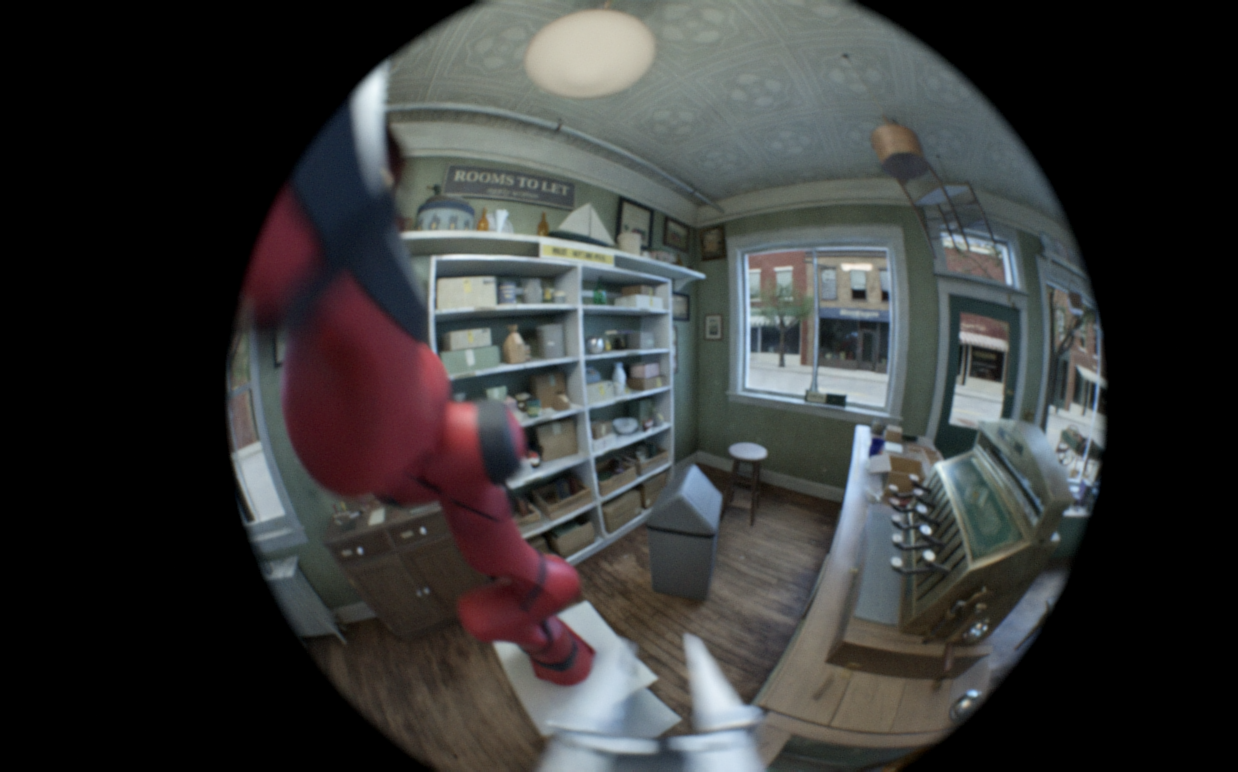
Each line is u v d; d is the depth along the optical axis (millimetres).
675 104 940
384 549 658
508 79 475
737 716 52
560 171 1396
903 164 425
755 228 2271
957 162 493
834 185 1567
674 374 2762
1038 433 144
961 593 167
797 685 287
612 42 166
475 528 277
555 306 1336
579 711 59
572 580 395
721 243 2525
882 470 901
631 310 1782
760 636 1059
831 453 2244
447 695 399
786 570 1539
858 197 1514
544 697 312
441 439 200
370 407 54
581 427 1668
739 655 957
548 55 165
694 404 3125
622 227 1921
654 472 2191
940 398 1453
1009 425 231
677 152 1489
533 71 205
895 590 347
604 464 2128
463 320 1213
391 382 60
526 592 328
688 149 1445
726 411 2962
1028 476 135
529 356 1474
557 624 392
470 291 980
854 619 328
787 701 254
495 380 1430
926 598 236
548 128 1023
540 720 240
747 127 1113
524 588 327
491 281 1054
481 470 224
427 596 799
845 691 226
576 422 1701
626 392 1899
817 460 2351
